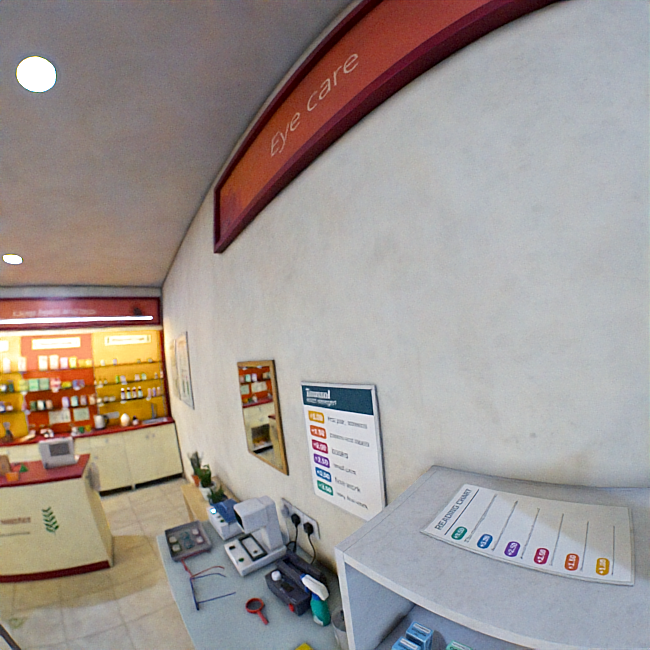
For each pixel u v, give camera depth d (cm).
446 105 42.9
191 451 257.4
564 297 32.1
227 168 126.5
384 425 60.3
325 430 75.8
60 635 54.2
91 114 80.6
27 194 109.1
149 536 187.0
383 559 26.4
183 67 75.7
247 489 132.9
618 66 16.3
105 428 280.2
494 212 39.5
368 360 63.7
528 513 27.2
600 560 14.3
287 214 89.5
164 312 356.7
